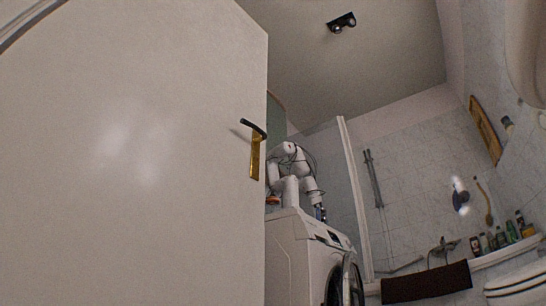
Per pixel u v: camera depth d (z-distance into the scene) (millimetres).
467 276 812
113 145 412
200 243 497
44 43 313
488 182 1393
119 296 303
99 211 343
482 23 907
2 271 159
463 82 1639
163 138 526
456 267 879
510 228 985
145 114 504
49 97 313
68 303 226
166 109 563
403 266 1537
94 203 340
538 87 228
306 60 2019
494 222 1257
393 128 2273
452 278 861
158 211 446
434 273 939
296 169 1301
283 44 1883
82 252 287
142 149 468
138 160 450
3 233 184
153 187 458
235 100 834
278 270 739
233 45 985
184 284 418
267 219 880
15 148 239
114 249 337
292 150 1296
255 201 713
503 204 1148
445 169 1735
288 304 651
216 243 533
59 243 260
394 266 1627
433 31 1625
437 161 1816
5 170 215
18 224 211
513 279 366
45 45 315
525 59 199
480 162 1538
